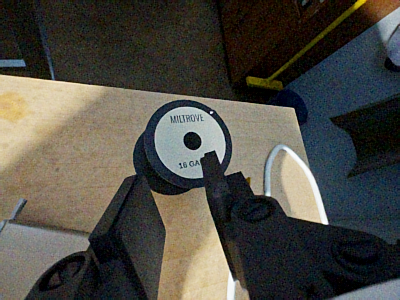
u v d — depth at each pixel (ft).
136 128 0.616
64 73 3.899
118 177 0.553
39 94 0.540
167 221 0.568
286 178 0.790
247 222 0.171
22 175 0.473
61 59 3.960
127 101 0.632
